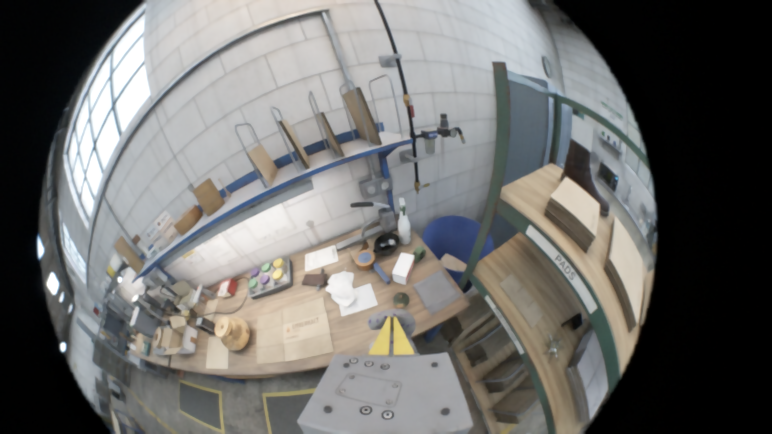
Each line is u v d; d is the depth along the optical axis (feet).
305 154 2.216
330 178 3.032
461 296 2.081
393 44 1.465
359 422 0.209
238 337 2.159
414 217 4.136
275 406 3.228
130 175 1.480
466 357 2.912
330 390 0.312
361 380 0.344
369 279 2.809
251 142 2.271
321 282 2.913
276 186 1.853
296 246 3.790
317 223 3.559
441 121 2.415
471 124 2.830
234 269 3.740
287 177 1.942
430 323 1.978
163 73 0.782
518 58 1.373
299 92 2.000
